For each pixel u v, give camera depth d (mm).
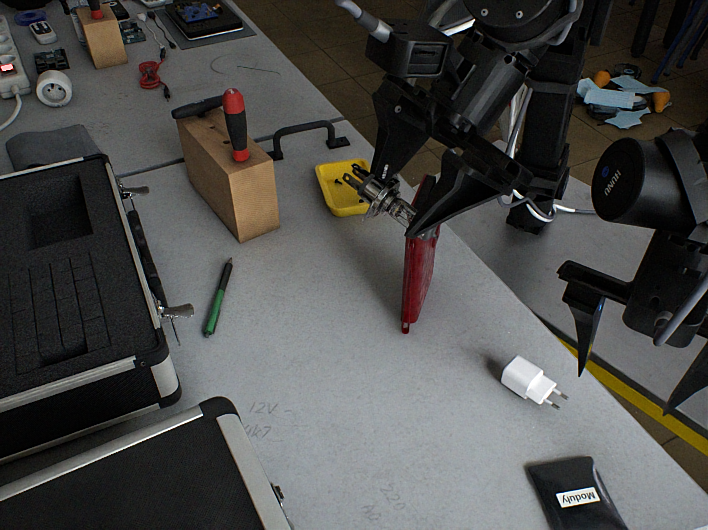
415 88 492
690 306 375
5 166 1029
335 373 723
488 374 721
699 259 475
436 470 635
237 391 705
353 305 801
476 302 804
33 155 1013
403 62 415
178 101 1185
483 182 454
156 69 1265
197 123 901
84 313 667
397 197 523
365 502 610
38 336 644
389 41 415
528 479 627
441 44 420
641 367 785
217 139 870
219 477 469
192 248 881
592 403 692
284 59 1312
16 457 632
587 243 956
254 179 836
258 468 478
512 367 688
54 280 703
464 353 744
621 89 2619
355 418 679
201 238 897
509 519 598
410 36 414
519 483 624
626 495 615
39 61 1261
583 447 653
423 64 425
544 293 879
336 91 2746
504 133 2271
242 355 742
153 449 486
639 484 623
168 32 1413
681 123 2544
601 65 2922
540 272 910
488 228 982
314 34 3181
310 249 879
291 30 3218
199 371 726
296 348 750
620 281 536
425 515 601
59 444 657
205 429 499
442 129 498
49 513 449
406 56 413
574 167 2320
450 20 2094
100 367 608
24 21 1432
